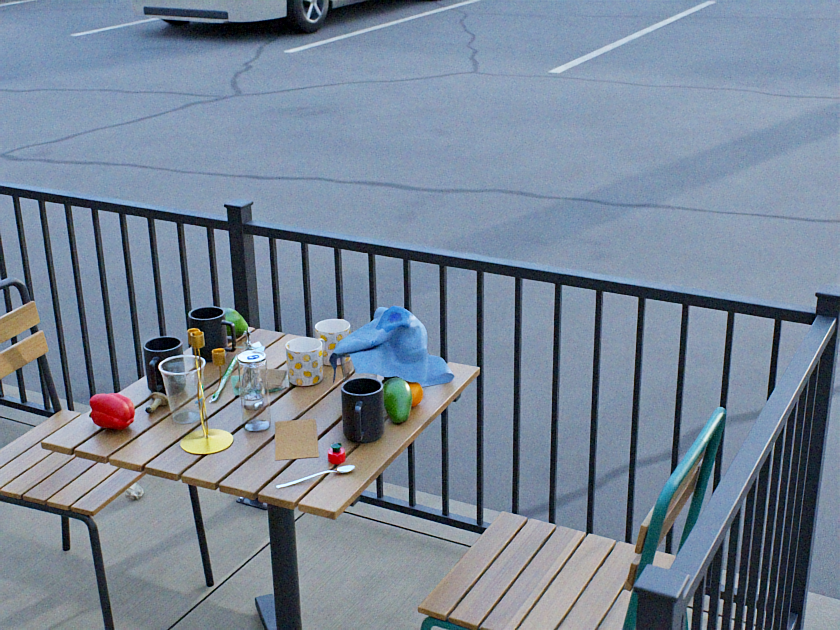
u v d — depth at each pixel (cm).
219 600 310.3
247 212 323.6
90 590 315.4
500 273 289.5
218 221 326.5
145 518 348.6
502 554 247.1
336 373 266.6
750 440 202.6
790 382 223.7
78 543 336.7
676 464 285.9
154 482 368.1
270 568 323.6
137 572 322.8
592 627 223.8
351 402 232.0
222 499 358.0
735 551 198.8
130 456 232.1
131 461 230.2
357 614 303.7
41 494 273.0
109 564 326.6
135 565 326.0
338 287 316.2
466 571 241.6
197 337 225.2
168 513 351.0
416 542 334.4
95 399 240.3
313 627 299.0
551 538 252.4
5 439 396.3
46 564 327.1
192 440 236.6
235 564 325.6
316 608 306.4
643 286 272.8
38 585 317.9
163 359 253.3
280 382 260.3
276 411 249.4
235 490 220.2
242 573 321.6
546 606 230.2
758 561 222.2
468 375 264.5
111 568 324.8
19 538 339.6
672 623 155.0
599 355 286.2
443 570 321.4
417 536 337.2
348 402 232.4
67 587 316.8
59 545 335.9
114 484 276.7
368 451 232.4
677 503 223.1
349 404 232.4
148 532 341.5
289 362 259.6
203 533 310.0
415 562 325.1
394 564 324.4
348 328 269.3
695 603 180.1
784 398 217.4
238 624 300.7
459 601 233.2
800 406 242.7
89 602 310.4
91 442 237.8
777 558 244.7
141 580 319.3
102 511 352.6
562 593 234.0
